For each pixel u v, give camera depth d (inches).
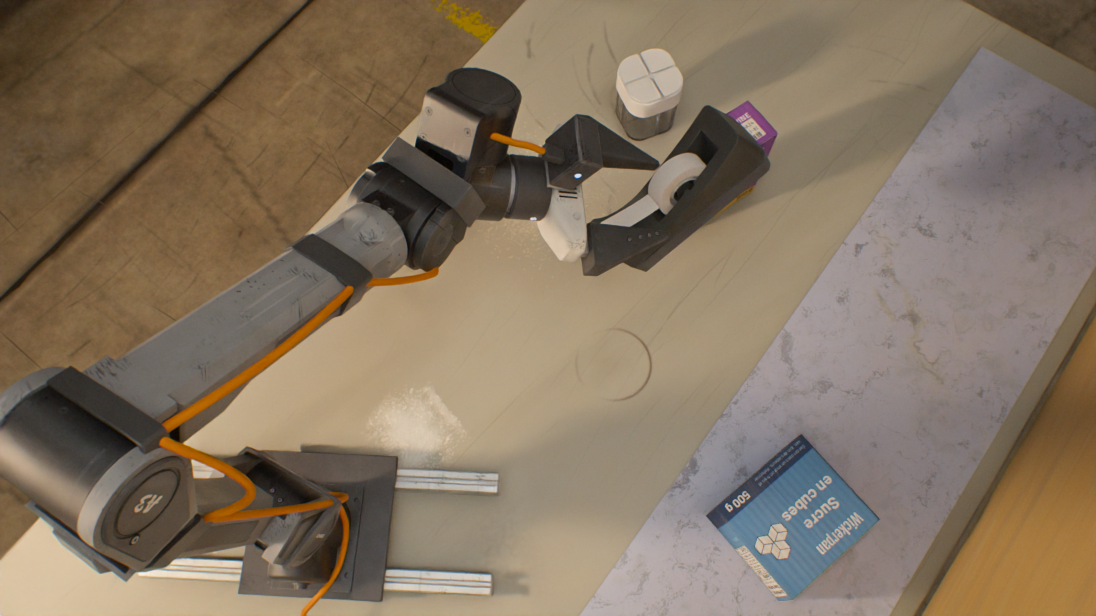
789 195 37.80
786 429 34.12
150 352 17.76
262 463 27.38
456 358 35.44
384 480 32.70
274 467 27.47
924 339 35.32
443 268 36.86
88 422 16.24
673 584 32.15
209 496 22.11
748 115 33.71
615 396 34.77
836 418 34.24
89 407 16.28
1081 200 37.41
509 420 34.50
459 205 23.72
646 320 35.88
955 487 33.21
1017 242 36.77
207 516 19.93
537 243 37.20
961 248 36.71
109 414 16.23
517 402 34.75
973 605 27.99
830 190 37.85
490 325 35.92
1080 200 37.41
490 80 25.10
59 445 15.87
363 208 22.71
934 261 36.52
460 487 32.79
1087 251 36.56
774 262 36.70
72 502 15.67
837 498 31.03
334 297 20.95
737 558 32.44
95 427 16.20
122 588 32.49
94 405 16.33
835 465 33.59
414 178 24.05
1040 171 37.94
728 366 35.13
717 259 36.79
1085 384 31.55
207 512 20.63
